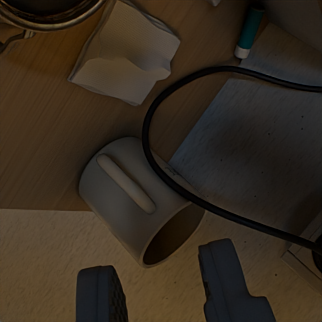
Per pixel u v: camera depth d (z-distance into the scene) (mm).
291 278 399
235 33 386
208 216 446
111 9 262
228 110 444
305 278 358
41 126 291
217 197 443
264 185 419
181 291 454
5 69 241
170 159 475
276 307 403
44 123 291
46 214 562
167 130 415
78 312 114
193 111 426
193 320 445
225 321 103
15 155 292
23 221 583
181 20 321
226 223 435
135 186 296
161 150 432
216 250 122
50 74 267
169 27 317
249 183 427
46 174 328
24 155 298
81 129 323
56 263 546
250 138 430
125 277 492
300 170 403
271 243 411
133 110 353
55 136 307
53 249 551
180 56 350
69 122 308
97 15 262
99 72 287
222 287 111
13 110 265
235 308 105
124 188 296
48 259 554
